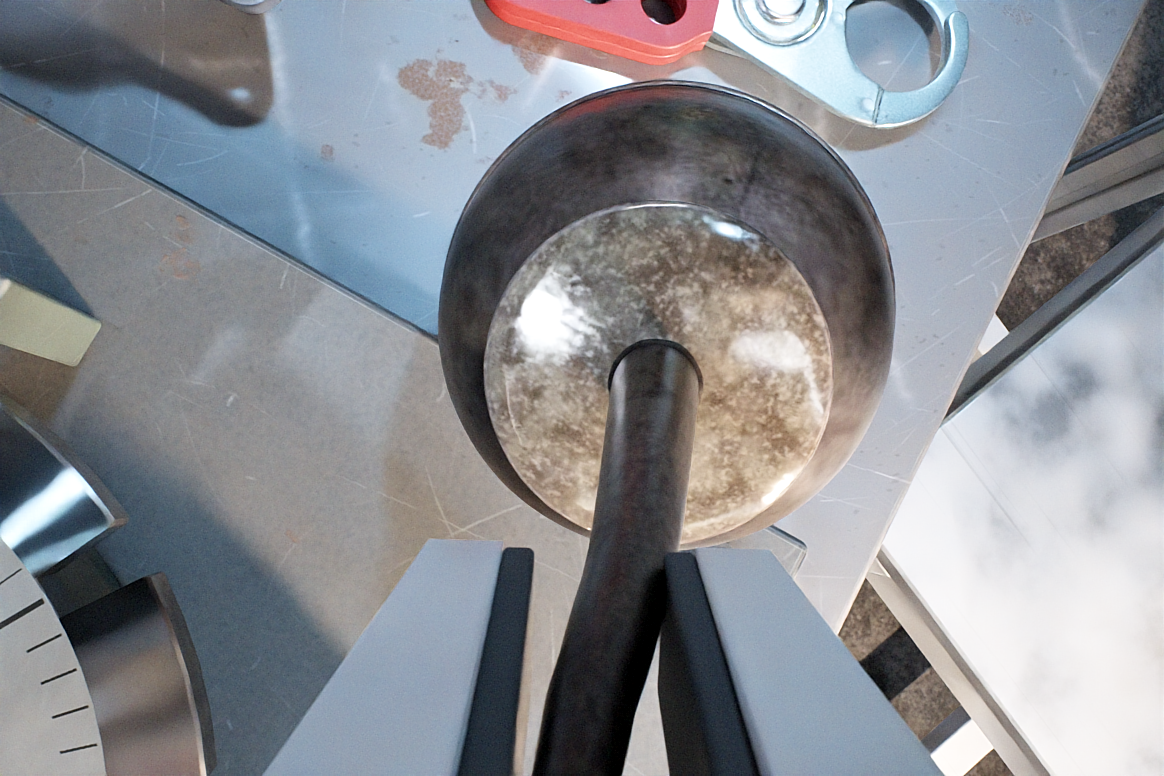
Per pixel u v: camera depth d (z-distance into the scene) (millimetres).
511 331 133
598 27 234
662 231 129
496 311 134
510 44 241
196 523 210
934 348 250
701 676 51
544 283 131
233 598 210
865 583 1179
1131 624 441
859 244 154
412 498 216
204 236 214
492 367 135
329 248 233
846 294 150
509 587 62
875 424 247
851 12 253
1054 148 258
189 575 209
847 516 245
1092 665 438
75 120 227
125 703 165
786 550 226
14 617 163
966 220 254
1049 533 439
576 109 172
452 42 240
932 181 253
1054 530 439
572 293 130
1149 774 438
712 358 129
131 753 164
